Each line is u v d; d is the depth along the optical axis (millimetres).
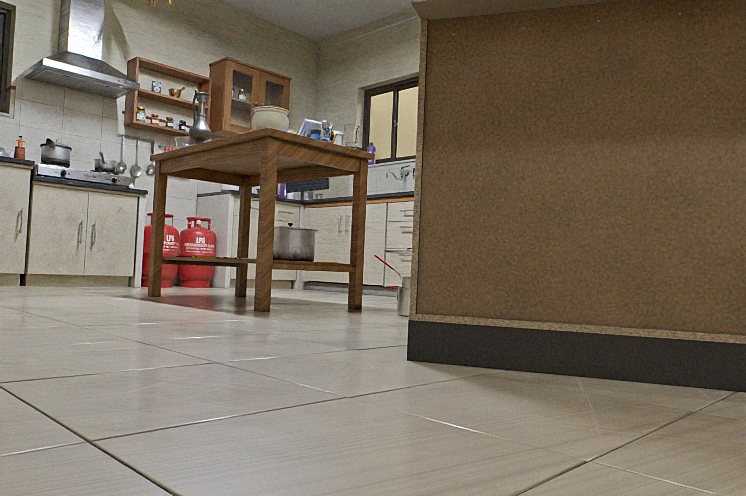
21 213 3942
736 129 1186
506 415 879
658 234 1224
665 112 1231
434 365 1322
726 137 1191
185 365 1188
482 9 1339
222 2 5687
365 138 6112
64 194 4172
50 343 1409
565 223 1286
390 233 4856
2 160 3860
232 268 5162
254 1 5636
